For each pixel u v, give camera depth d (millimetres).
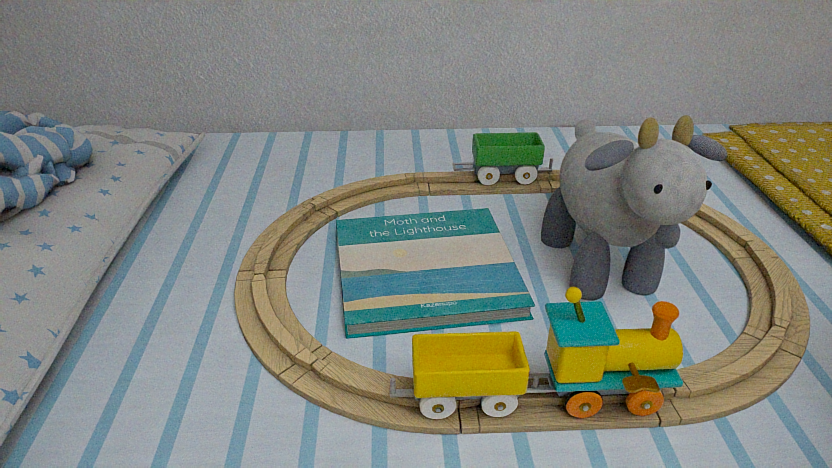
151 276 599
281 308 548
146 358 508
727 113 961
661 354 424
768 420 456
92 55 869
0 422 408
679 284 589
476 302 541
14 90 891
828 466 423
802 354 501
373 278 569
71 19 841
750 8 873
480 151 702
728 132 837
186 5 838
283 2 841
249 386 483
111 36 856
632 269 566
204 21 850
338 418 457
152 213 695
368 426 451
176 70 886
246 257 612
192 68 885
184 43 865
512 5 857
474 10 858
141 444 438
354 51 882
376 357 509
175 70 886
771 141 800
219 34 861
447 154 818
